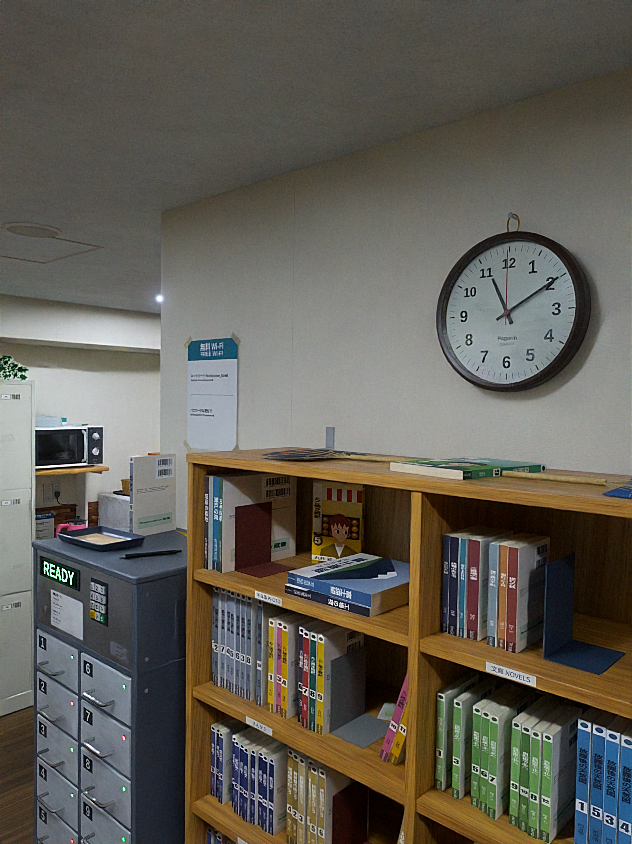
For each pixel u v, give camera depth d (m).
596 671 0.846
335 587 1.096
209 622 1.350
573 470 1.116
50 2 0.896
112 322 4.008
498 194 1.198
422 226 1.308
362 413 1.420
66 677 1.516
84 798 1.471
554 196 1.128
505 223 1.190
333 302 1.469
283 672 1.201
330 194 1.469
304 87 1.130
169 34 0.971
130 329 4.102
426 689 0.974
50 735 1.577
